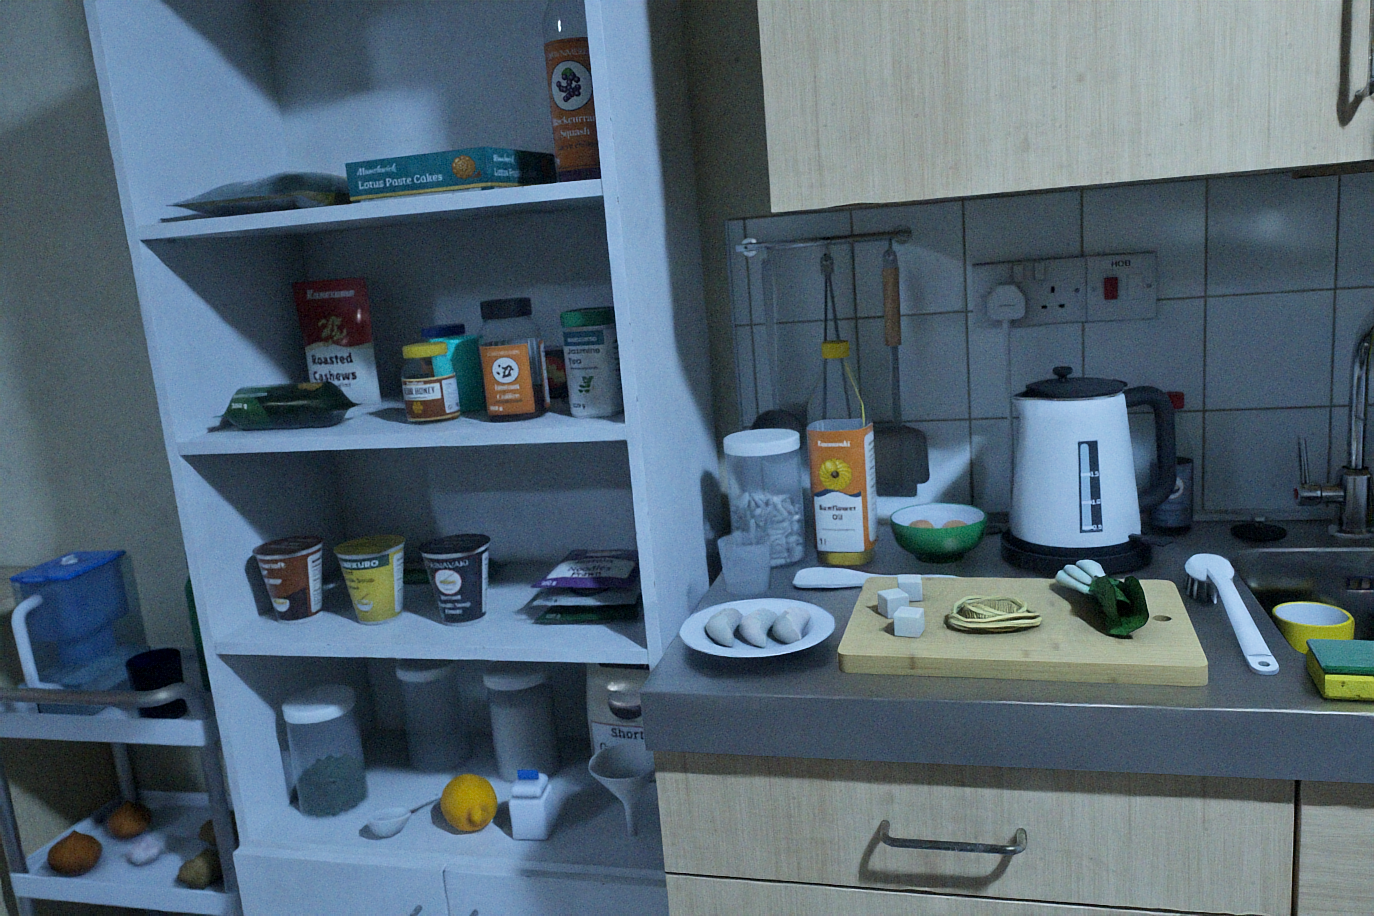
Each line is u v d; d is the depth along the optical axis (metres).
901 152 1.094
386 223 1.527
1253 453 1.430
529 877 1.397
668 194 1.388
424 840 1.486
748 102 1.500
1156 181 1.248
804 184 1.125
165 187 1.405
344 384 1.583
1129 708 0.949
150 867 1.735
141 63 1.370
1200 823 0.975
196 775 2.017
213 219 1.325
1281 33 0.989
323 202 1.387
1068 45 1.035
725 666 1.109
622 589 1.420
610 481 1.643
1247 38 0.997
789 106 1.112
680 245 1.438
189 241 1.445
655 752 1.100
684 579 1.409
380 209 1.266
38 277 1.861
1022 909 1.037
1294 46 0.989
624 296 1.215
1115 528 1.286
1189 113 1.022
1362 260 1.349
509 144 1.567
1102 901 1.015
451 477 1.710
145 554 1.934
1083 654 1.016
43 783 1.851
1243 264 1.384
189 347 1.439
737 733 1.050
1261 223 1.368
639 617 1.421
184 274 1.434
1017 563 1.334
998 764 0.990
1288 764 0.925
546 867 1.411
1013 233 1.445
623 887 1.364
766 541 1.405
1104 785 0.990
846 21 1.080
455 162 1.308
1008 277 1.432
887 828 1.039
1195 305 1.408
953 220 1.460
